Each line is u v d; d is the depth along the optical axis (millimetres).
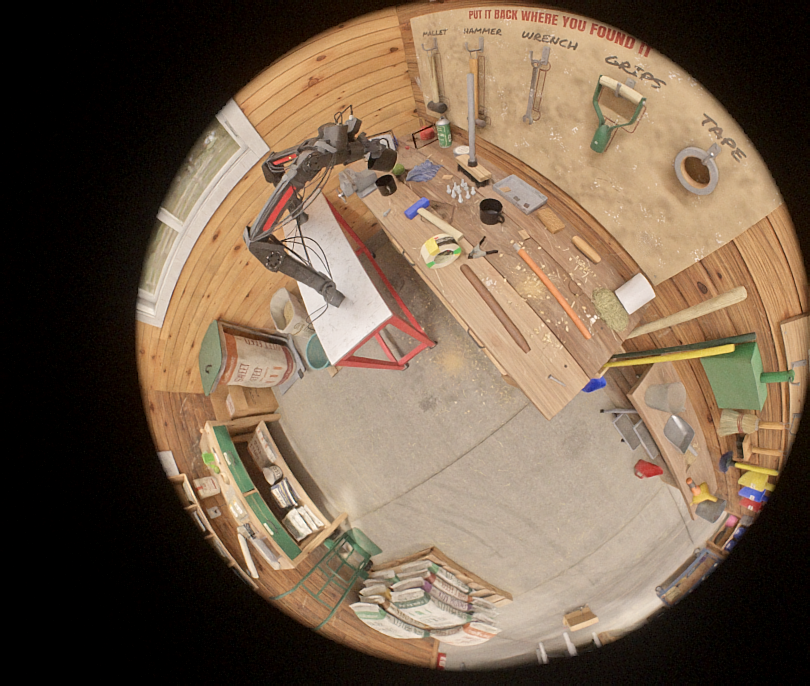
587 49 131
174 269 305
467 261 735
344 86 426
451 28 199
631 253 589
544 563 1203
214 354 685
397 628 449
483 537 1297
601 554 1174
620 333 683
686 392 667
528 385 659
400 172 801
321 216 810
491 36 206
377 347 1596
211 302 695
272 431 1453
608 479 1363
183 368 595
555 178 630
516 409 1502
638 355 825
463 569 1185
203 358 681
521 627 890
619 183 441
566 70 232
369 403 1519
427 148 871
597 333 684
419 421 1495
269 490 956
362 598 705
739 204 153
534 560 1219
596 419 1469
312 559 811
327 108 488
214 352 687
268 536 508
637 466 1328
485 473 1417
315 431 1470
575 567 1160
